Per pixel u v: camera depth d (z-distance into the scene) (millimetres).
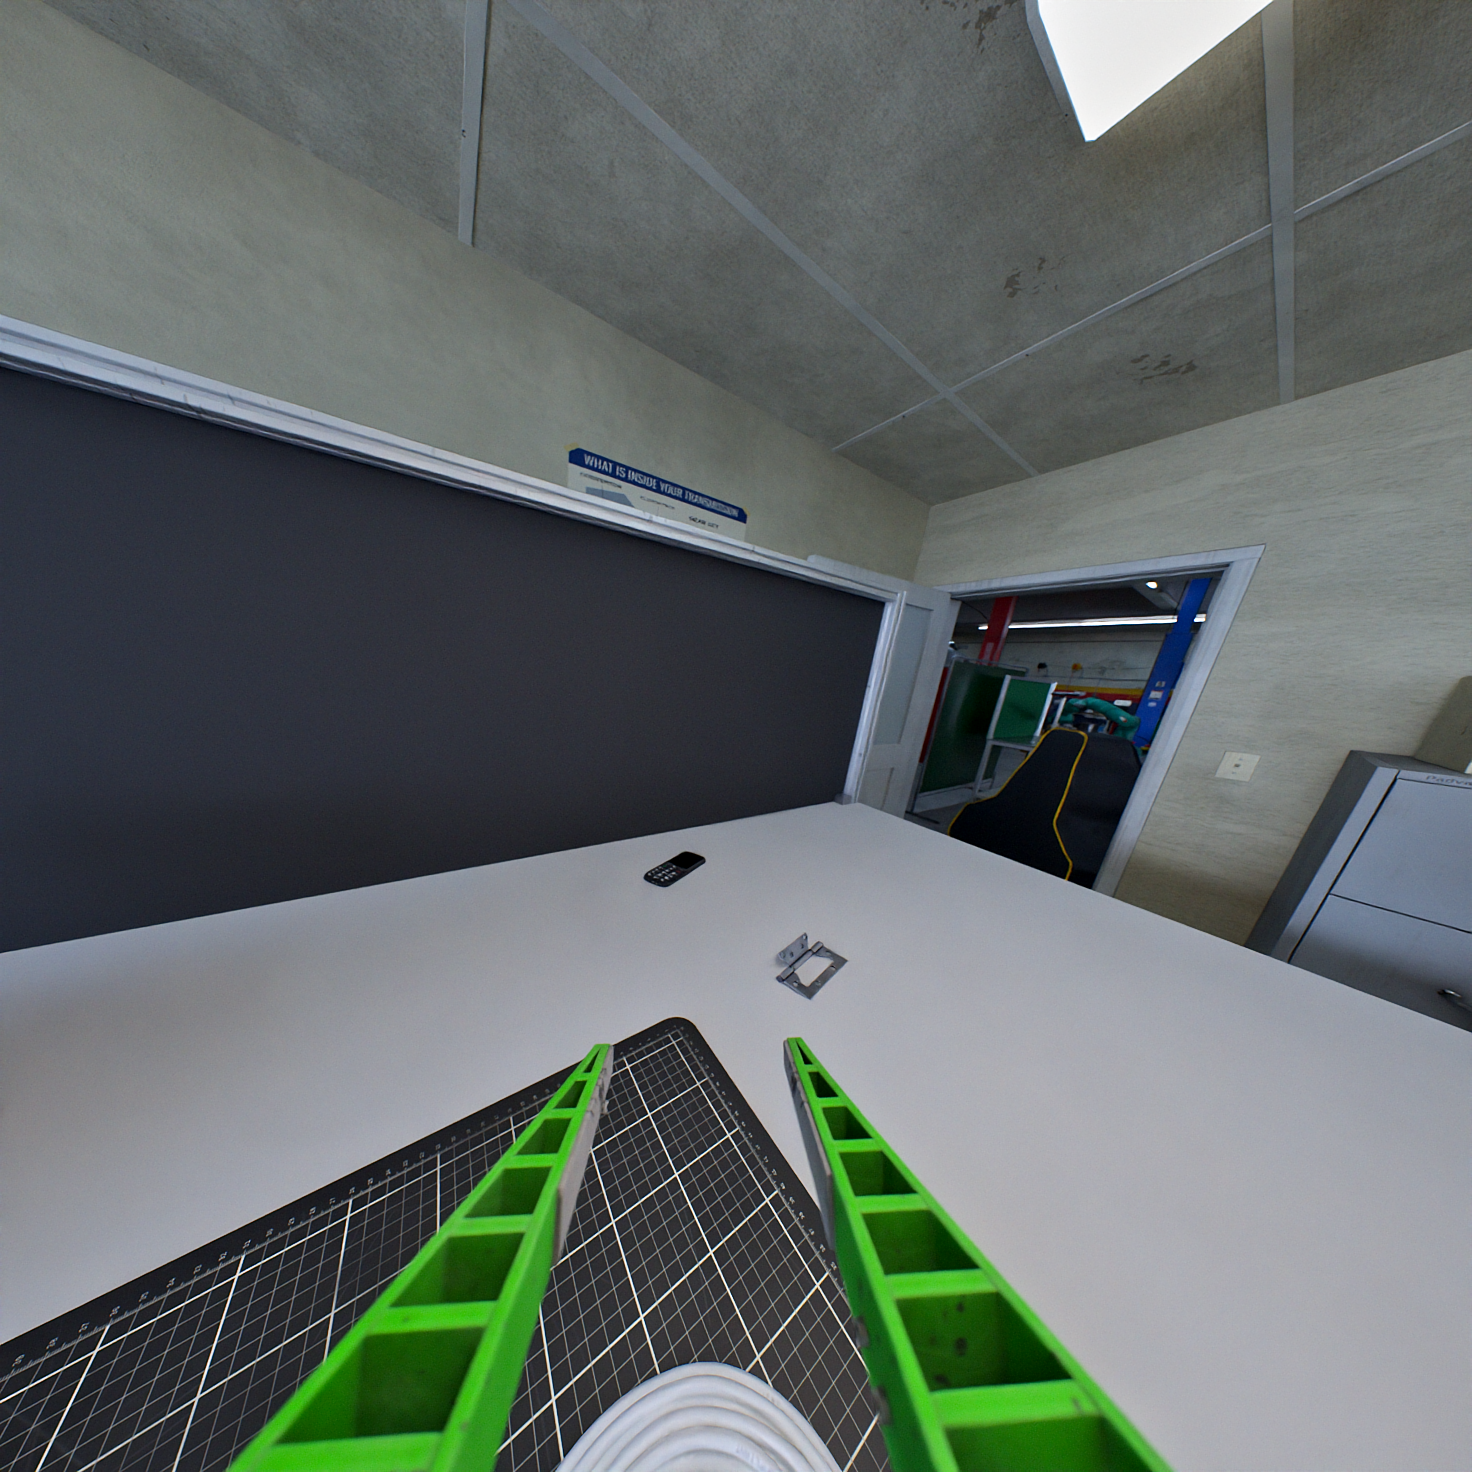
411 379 891
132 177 654
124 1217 266
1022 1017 486
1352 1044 483
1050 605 10398
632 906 648
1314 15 512
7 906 458
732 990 493
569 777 779
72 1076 345
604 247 867
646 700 823
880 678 1169
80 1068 352
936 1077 403
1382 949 738
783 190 740
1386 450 1036
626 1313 241
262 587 496
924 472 1682
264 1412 202
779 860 847
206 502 456
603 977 498
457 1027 417
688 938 581
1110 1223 301
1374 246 757
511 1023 426
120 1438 192
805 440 1494
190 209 690
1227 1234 300
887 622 1153
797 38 562
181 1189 281
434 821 672
